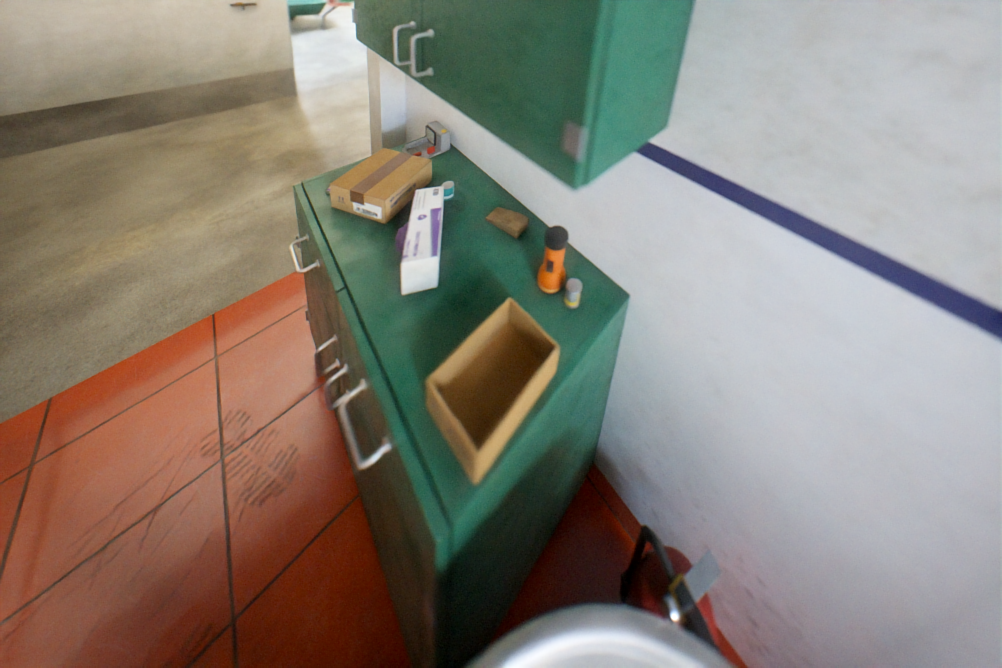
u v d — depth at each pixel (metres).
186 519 0.815
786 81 0.492
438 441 0.506
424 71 0.680
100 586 0.727
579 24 0.401
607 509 0.873
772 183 0.521
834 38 0.448
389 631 0.701
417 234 0.755
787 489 0.561
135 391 1.029
